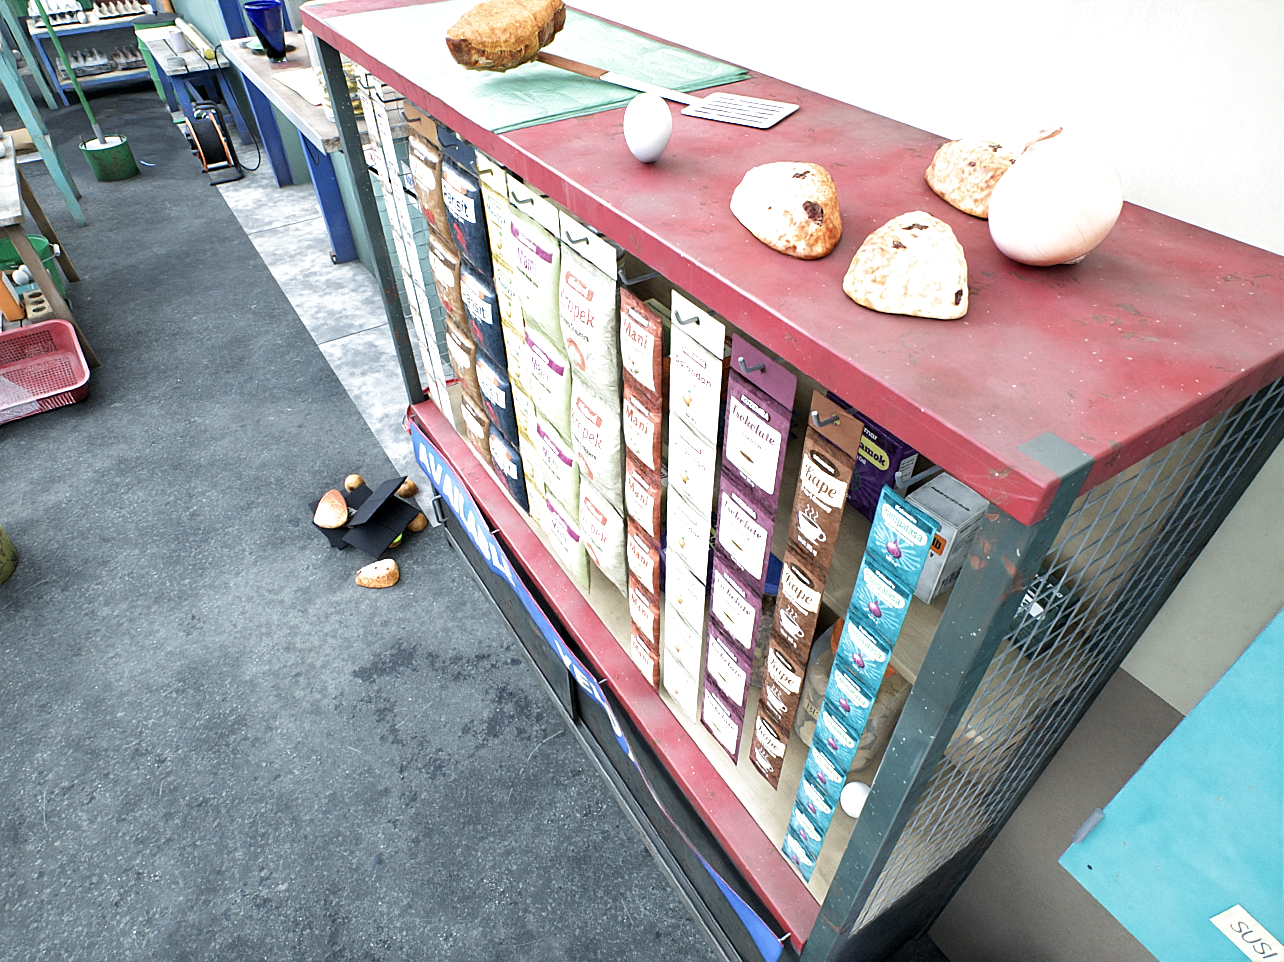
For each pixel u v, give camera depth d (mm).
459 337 1315
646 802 1409
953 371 449
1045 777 952
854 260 505
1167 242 563
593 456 953
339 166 2958
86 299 3103
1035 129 661
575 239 818
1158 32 560
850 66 798
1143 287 516
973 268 540
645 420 825
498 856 1465
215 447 2390
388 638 1843
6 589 1982
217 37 4304
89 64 4989
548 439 1116
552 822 1510
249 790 1572
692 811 1190
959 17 680
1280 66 510
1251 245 557
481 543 1550
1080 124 629
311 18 1188
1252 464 588
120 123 4730
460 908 1399
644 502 906
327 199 3107
